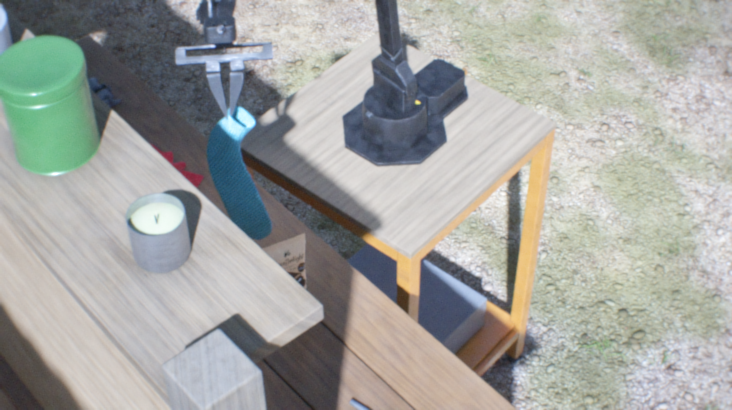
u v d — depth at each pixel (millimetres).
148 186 1218
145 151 1256
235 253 1151
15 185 1221
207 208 1195
